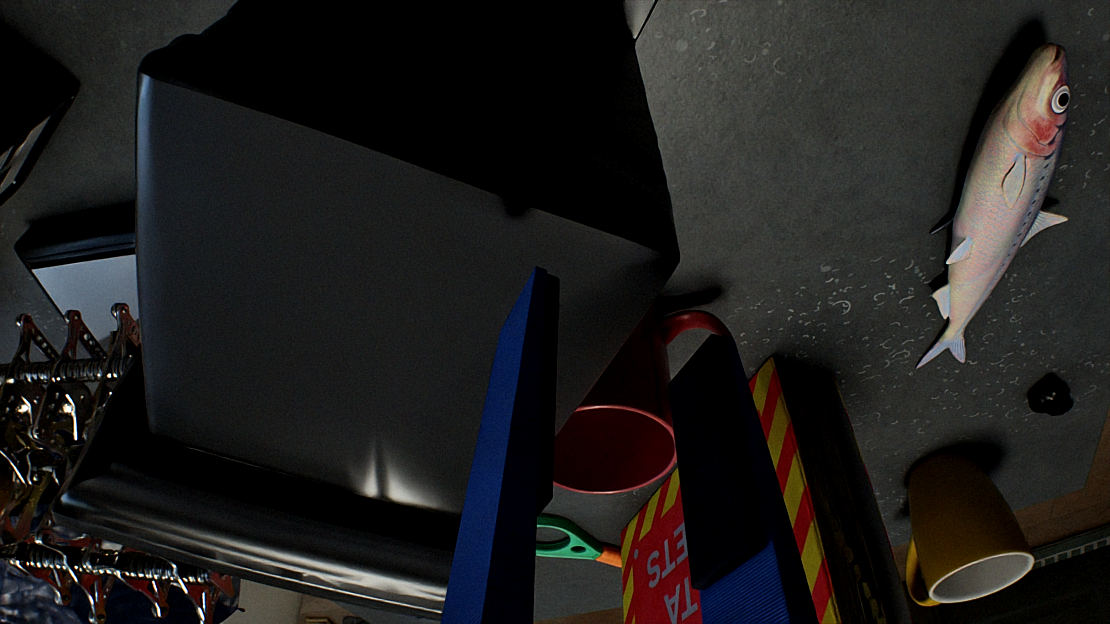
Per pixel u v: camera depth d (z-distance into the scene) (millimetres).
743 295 387
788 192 337
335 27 107
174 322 111
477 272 104
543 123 114
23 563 263
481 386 124
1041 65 248
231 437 137
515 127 105
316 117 86
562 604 708
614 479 365
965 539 433
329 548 143
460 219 97
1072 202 332
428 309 110
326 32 104
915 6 264
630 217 102
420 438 136
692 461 82
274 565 140
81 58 278
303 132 86
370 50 104
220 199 93
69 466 272
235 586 1411
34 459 274
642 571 517
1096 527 2282
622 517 569
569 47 148
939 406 462
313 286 106
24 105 256
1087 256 359
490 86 115
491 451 65
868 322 402
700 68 291
